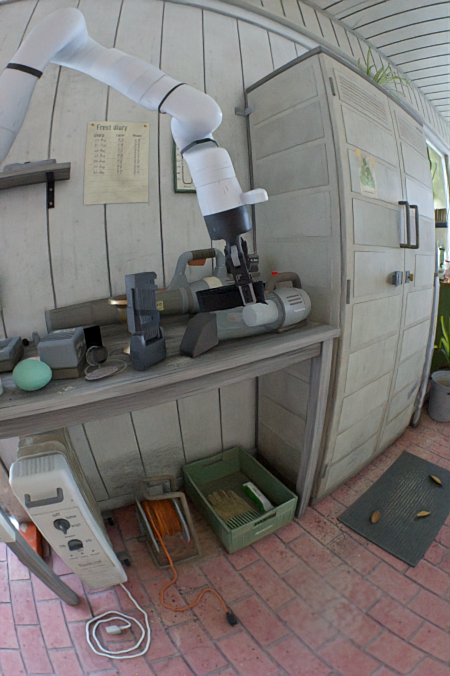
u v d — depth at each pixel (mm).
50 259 763
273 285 718
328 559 747
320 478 960
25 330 755
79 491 564
